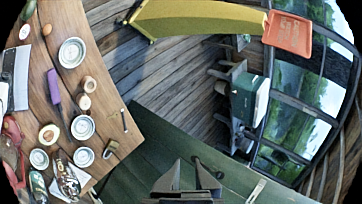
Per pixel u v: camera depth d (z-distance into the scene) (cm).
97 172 63.0
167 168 104.8
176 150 108.0
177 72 184.2
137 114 139.4
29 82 30.9
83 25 39.3
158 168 107.7
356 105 81.5
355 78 79.0
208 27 85.3
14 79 24.3
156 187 15.7
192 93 217.3
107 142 62.9
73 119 48.6
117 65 129.8
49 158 43.0
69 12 33.1
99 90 53.2
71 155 51.1
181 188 94.2
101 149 61.6
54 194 44.7
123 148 70.3
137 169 114.7
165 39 155.0
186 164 100.4
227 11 71.0
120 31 118.6
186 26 93.3
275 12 61.8
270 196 68.0
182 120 223.3
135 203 102.2
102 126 58.9
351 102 97.3
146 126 128.9
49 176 43.4
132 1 112.5
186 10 84.2
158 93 175.5
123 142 69.2
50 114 40.7
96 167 61.9
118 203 107.7
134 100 149.7
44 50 32.0
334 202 67.0
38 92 34.9
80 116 48.3
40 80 34.4
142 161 116.0
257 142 295.8
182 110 215.0
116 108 61.2
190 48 185.4
